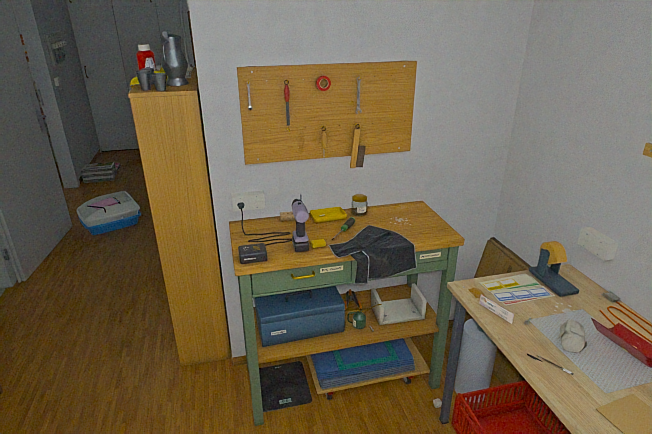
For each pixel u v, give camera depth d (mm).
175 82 2053
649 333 1602
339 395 2351
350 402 2310
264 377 2433
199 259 2286
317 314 2107
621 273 1778
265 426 2182
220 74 1887
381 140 2159
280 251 1899
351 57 1988
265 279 1855
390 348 2346
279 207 2207
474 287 1862
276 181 2147
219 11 1788
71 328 2840
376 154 2214
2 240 3180
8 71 3240
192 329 2451
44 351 2655
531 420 2198
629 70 1648
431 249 1973
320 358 2289
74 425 2191
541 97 2104
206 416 2236
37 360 2588
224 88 1914
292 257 1854
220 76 1890
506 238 2489
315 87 1978
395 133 2162
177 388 2398
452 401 2313
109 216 3938
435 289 2675
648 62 1573
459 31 2057
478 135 2308
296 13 1860
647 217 1642
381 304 2169
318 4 1865
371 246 1932
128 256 3636
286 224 2127
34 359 2596
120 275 3385
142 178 5228
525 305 1755
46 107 4586
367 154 2172
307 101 1995
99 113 5880
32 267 3407
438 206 2432
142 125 1953
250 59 1891
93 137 5853
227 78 1900
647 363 1463
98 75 5694
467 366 2238
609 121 1755
